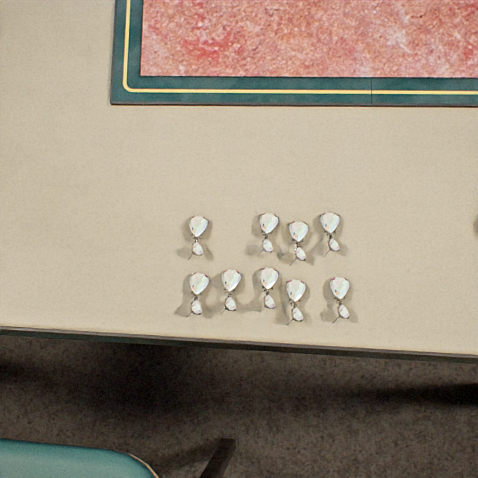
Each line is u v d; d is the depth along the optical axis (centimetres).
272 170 65.5
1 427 133.8
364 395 134.5
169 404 134.4
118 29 68.1
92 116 66.6
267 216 63.8
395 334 62.4
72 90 67.2
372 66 66.9
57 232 64.4
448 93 66.5
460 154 65.6
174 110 66.7
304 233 63.4
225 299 62.1
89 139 66.2
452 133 66.1
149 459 132.4
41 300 63.2
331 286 62.6
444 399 134.2
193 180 65.3
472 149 65.7
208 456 132.4
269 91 66.7
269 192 65.0
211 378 135.3
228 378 135.3
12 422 133.9
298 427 133.4
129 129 66.4
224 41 67.5
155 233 64.3
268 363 135.8
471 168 65.4
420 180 65.2
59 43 68.2
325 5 68.2
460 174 65.3
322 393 134.6
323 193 65.0
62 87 67.3
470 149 65.7
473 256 63.7
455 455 132.2
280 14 68.1
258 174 65.4
